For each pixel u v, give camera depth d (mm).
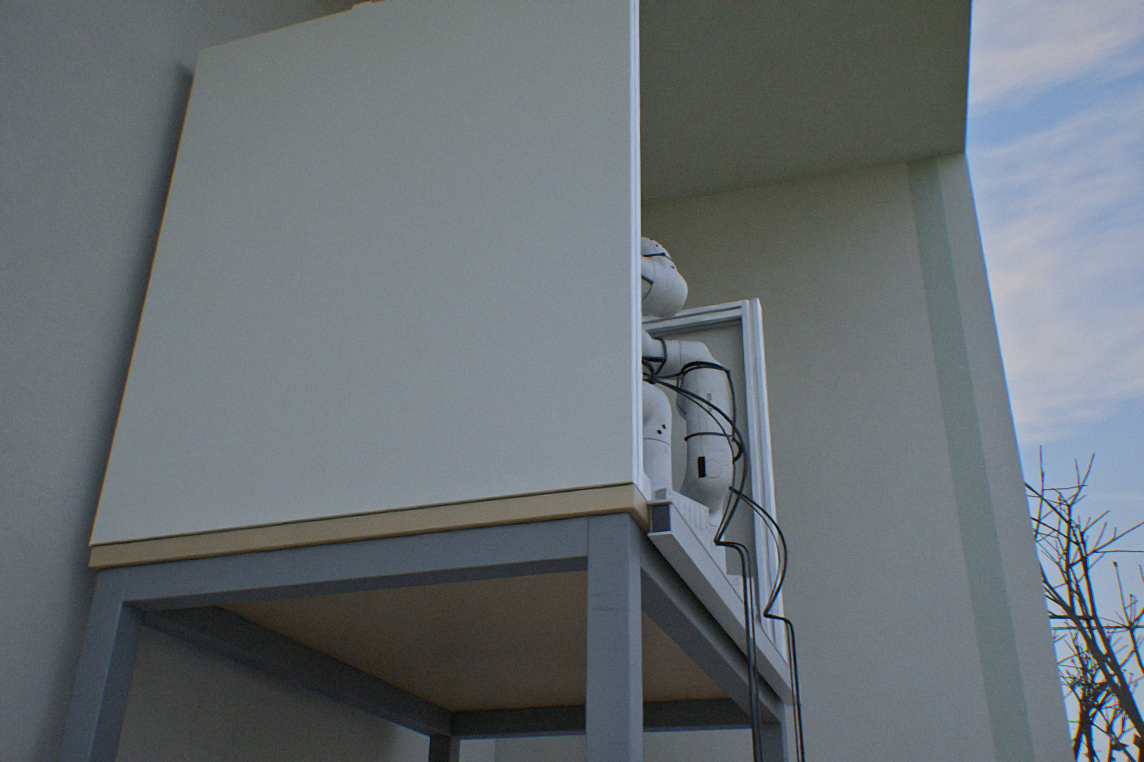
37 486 1440
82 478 1522
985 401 2938
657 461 1618
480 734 2261
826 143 3268
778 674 1858
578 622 1664
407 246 1508
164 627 1538
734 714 2105
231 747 1786
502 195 1489
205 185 1704
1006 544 2762
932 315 3091
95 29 1658
